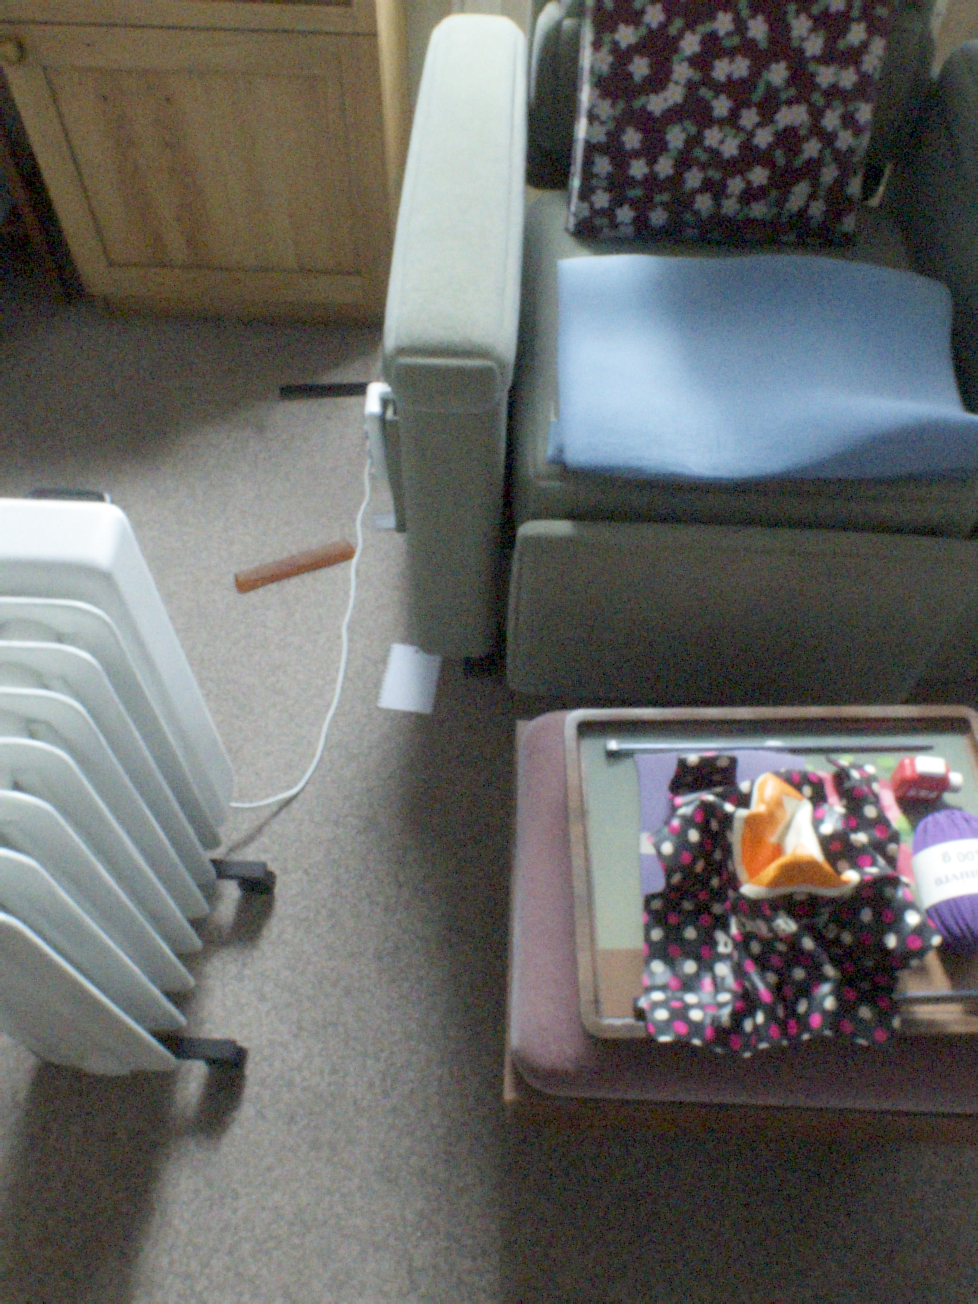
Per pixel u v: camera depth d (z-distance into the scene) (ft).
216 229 5.594
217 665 4.776
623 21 3.688
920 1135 3.182
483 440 3.288
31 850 2.494
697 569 3.481
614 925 2.760
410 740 4.568
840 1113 2.800
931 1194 3.573
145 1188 3.530
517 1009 2.828
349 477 5.481
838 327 3.654
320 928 4.071
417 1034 3.847
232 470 5.492
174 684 3.250
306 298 5.926
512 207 3.412
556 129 4.349
